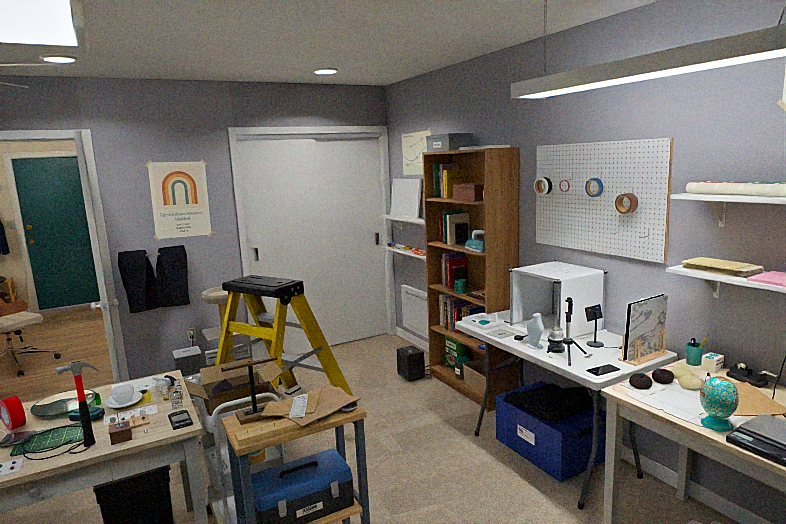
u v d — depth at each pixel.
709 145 2.317
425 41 3.076
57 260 6.847
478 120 3.706
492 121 3.576
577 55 2.879
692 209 2.426
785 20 1.996
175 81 3.963
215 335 4.077
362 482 2.142
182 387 2.395
